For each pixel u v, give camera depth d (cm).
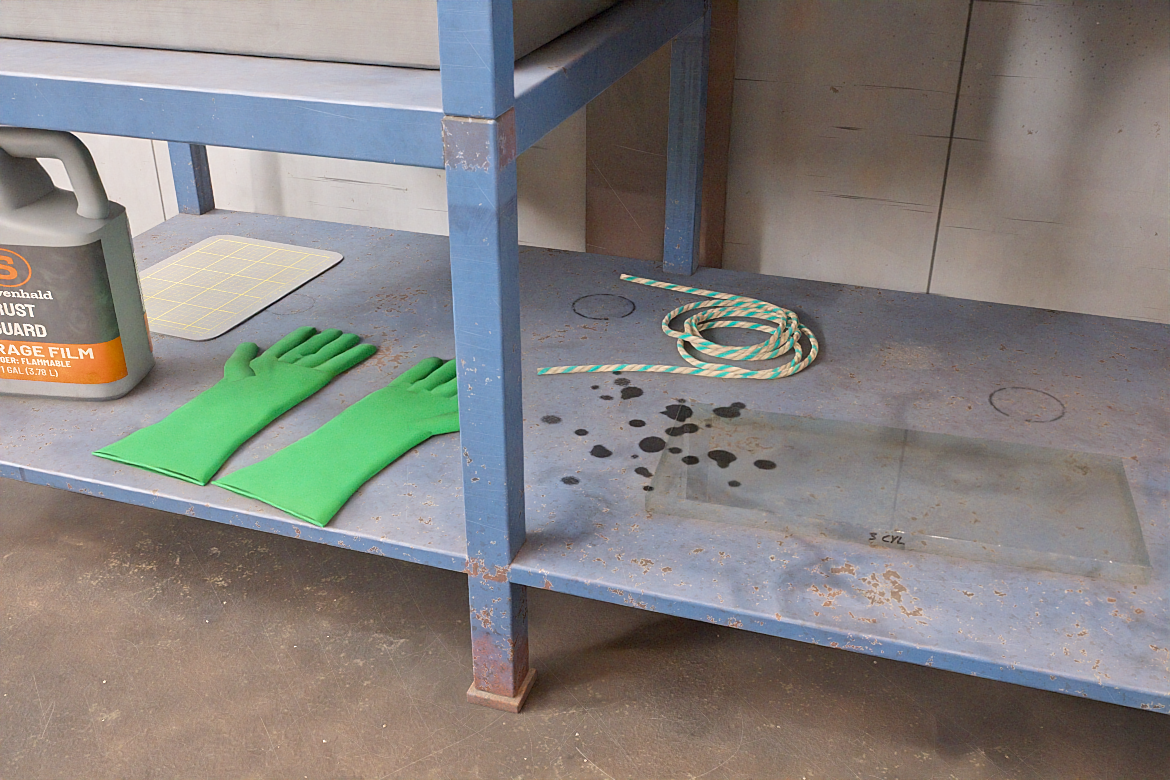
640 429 114.3
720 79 147.5
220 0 90.4
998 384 123.5
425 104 78.9
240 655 107.8
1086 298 148.8
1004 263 150.0
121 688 103.7
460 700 102.8
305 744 97.9
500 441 89.0
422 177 170.4
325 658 107.6
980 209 147.8
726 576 93.2
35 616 112.5
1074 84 137.8
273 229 164.6
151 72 87.3
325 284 146.7
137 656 107.5
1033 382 123.9
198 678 105.0
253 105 82.4
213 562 120.6
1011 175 144.8
